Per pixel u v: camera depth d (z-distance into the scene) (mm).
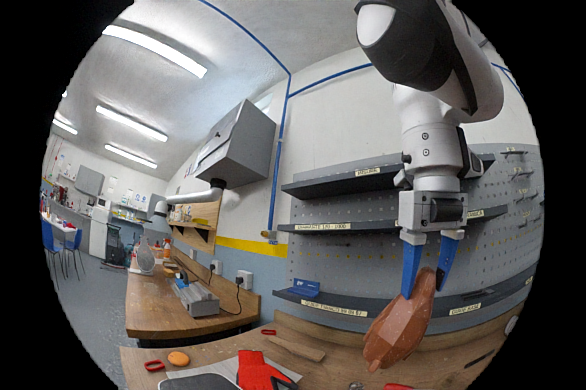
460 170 98
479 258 199
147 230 1979
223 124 806
